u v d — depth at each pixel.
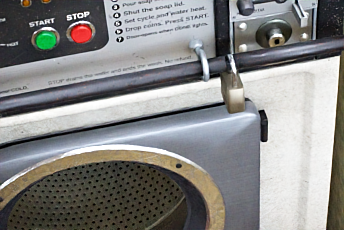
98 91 1.065
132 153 1.177
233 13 1.083
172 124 1.172
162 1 1.060
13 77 1.092
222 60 1.078
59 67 1.096
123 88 1.069
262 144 1.273
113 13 1.058
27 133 1.172
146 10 1.064
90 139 1.163
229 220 1.315
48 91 1.060
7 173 1.163
